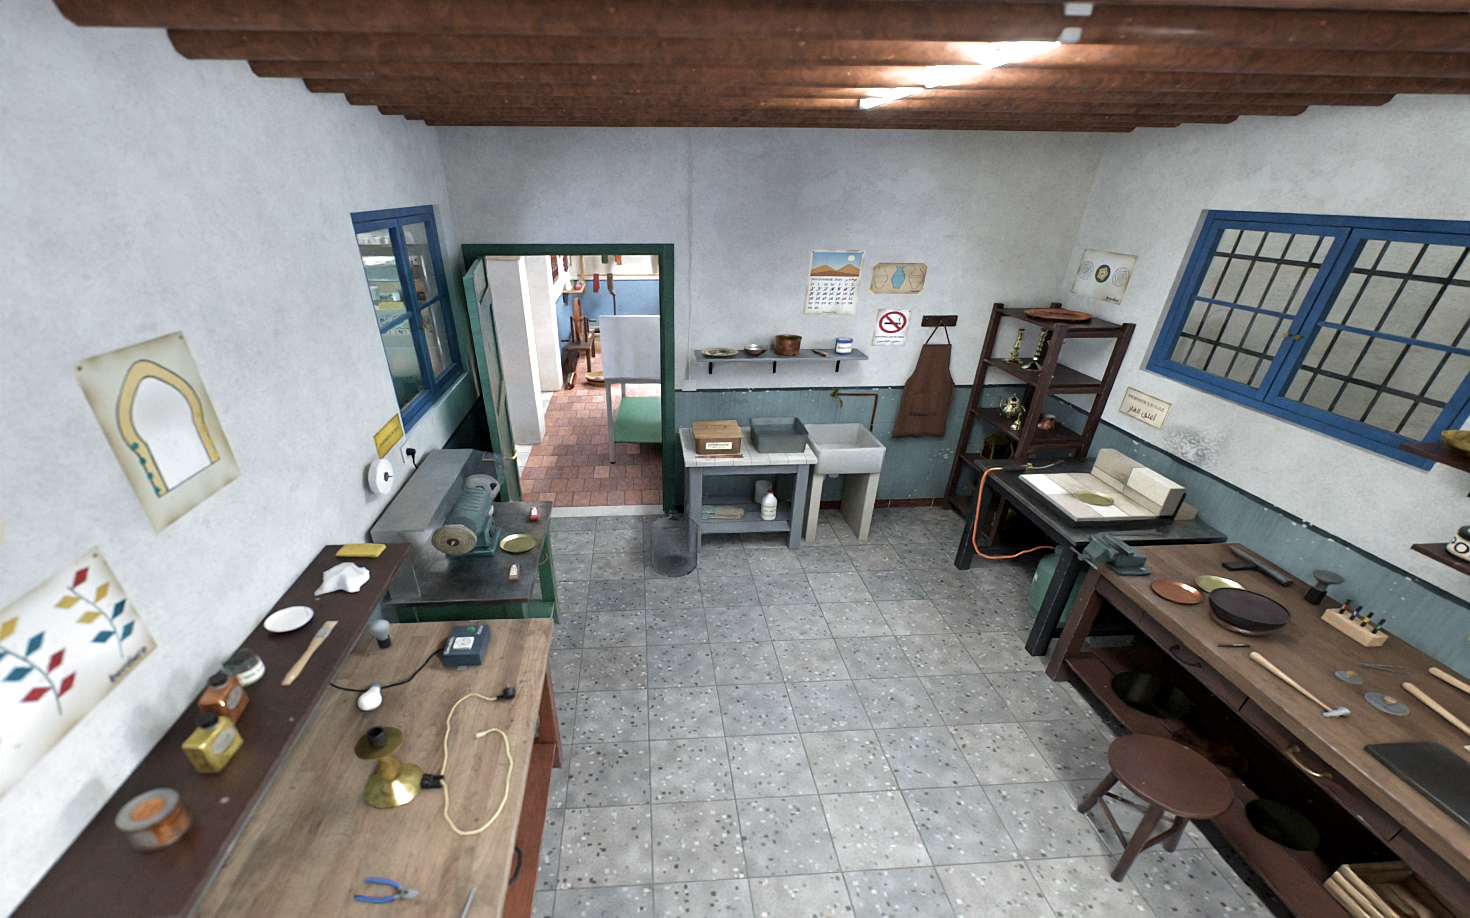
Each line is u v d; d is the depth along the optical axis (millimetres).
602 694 2865
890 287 3710
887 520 4362
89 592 1100
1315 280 2391
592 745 2604
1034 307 3833
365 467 2212
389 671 1968
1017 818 2311
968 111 2560
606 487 4821
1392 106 2105
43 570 1019
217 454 1440
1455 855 1458
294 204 1808
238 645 1496
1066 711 2782
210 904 1331
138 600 1206
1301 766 1788
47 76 1055
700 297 3668
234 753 1210
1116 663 2833
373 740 1476
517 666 1991
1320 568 2378
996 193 3480
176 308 1332
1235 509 2712
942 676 2978
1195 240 2893
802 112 2528
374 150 2382
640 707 2795
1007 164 3407
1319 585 2270
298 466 1782
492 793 1576
